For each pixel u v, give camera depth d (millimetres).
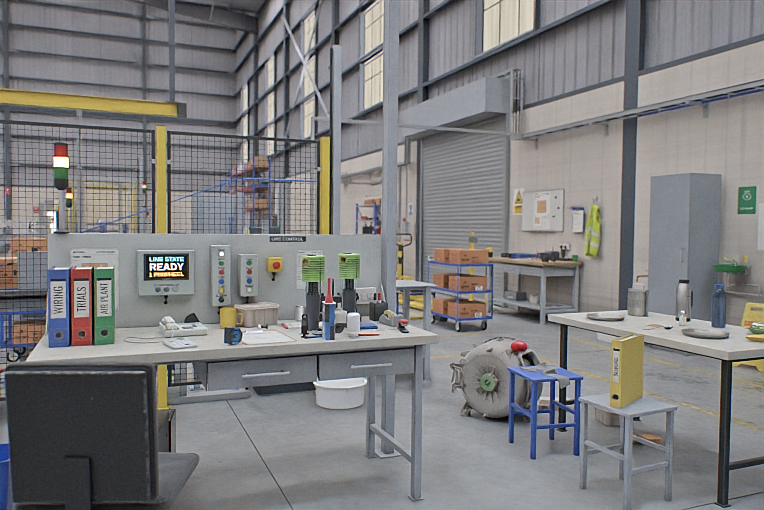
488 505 2930
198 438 3819
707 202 6504
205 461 3446
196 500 2955
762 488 3158
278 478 3222
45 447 1813
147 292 3008
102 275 2588
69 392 1795
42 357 2341
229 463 3420
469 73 11841
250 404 4562
